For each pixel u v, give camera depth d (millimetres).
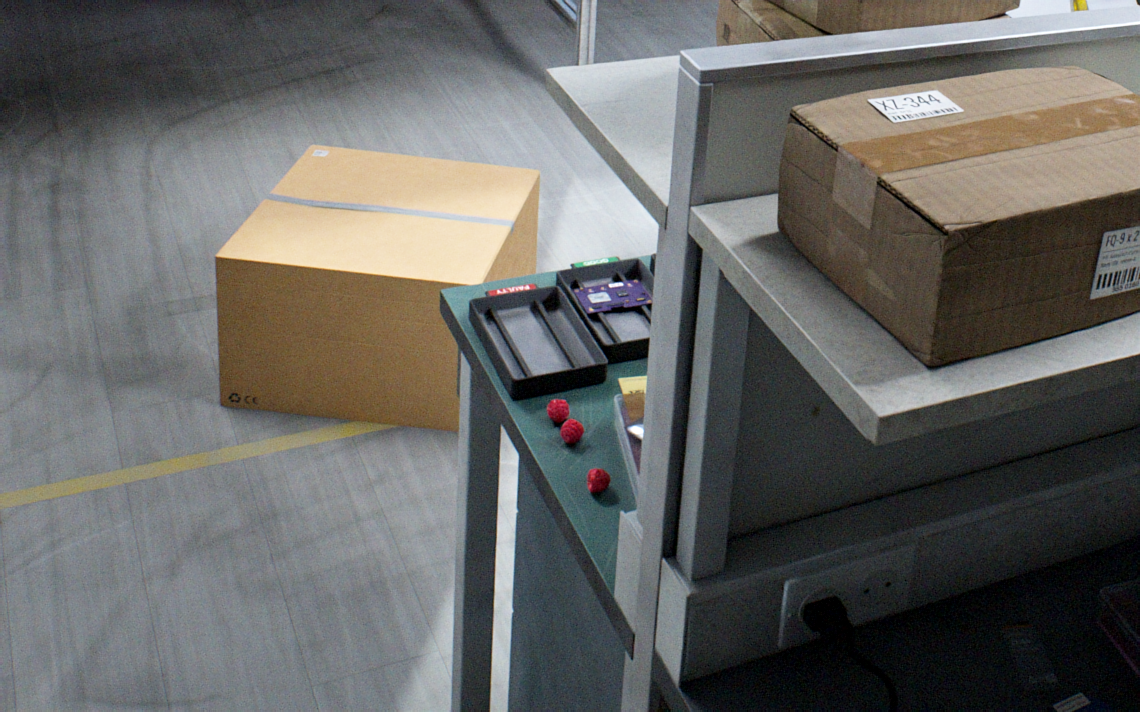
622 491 1497
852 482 1340
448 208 2913
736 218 1138
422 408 2758
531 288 1778
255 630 2281
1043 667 1306
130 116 3793
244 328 2712
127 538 2430
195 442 2666
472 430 1819
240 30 4368
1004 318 995
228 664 2215
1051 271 1004
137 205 3395
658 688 1305
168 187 3485
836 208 1045
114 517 2471
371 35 4440
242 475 2599
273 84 4057
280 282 2680
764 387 1252
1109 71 1323
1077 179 1024
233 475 2597
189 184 3509
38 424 2664
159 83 3986
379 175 3005
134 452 2624
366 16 4571
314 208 2867
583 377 1645
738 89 1138
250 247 2710
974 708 1260
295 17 4502
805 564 1272
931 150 1042
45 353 2855
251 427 2721
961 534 1352
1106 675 1311
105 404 2736
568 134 3973
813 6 1330
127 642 2232
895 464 1359
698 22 4830
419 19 4595
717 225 1125
